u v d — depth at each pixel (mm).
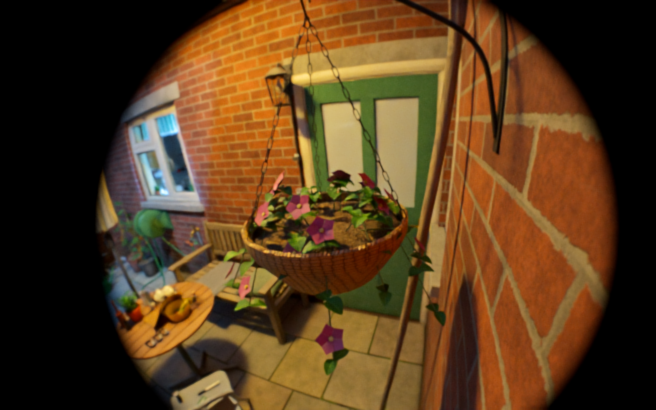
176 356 1797
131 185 2630
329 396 1525
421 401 1285
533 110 182
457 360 438
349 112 1522
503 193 266
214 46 1549
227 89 1680
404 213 401
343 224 420
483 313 305
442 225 1588
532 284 172
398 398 1487
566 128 130
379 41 1270
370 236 373
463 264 502
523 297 186
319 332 2057
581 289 109
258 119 1718
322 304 2384
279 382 1627
